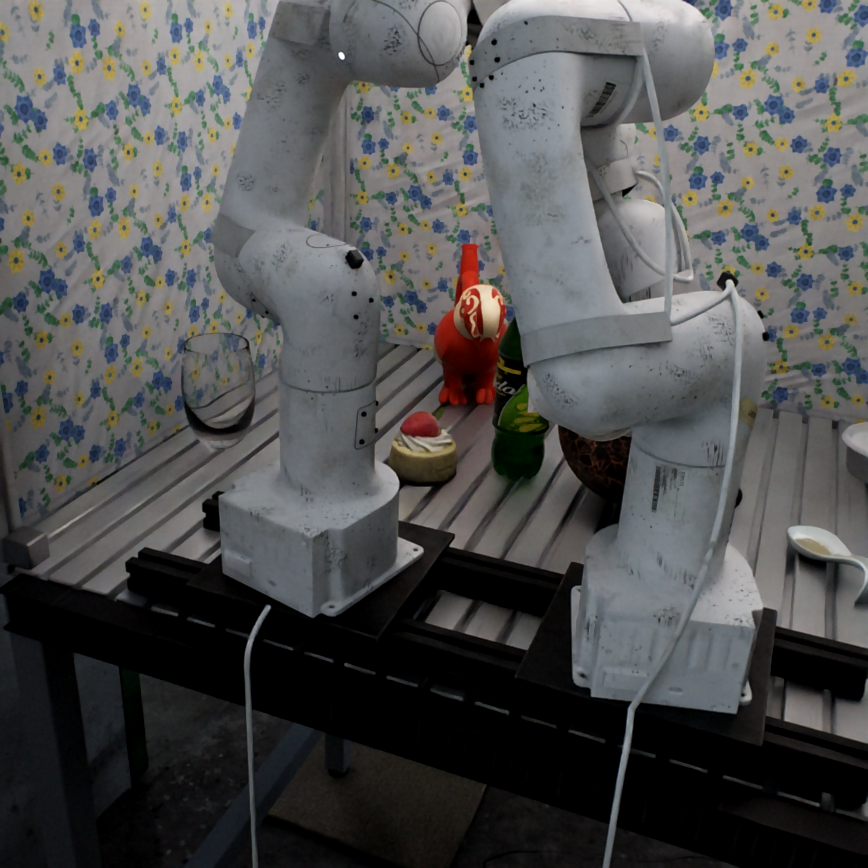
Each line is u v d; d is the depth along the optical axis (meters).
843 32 1.116
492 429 1.214
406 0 0.675
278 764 1.572
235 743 1.926
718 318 0.622
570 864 1.692
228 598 0.801
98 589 0.864
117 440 1.066
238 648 0.801
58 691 0.974
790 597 0.920
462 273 1.275
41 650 0.939
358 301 0.725
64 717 0.992
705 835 0.677
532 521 1.007
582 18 0.581
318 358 0.737
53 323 0.937
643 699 0.698
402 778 1.848
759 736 0.674
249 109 0.783
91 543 0.944
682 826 0.685
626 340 0.577
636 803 0.689
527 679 0.719
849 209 1.184
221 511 0.802
